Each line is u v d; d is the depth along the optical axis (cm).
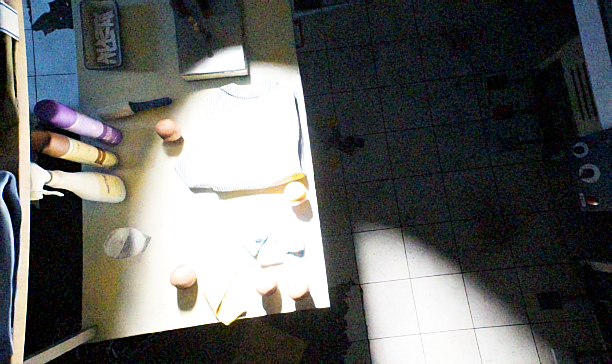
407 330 175.5
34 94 194.9
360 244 182.1
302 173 91.4
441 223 183.9
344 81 196.6
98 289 92.0
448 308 177.2
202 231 94.3
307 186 96.3
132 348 171.7
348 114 193.5
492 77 177.6
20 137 51.2
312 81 196.6
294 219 94.8
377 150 190.2
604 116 118.3
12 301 46.6
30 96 194.7
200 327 175.8
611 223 184.1
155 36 103.3
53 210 185.3
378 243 182.2
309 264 92.9
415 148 190.4
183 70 96.3
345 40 200.5
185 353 173.9
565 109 172.4
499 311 177.1
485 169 188.5
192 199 95.7
